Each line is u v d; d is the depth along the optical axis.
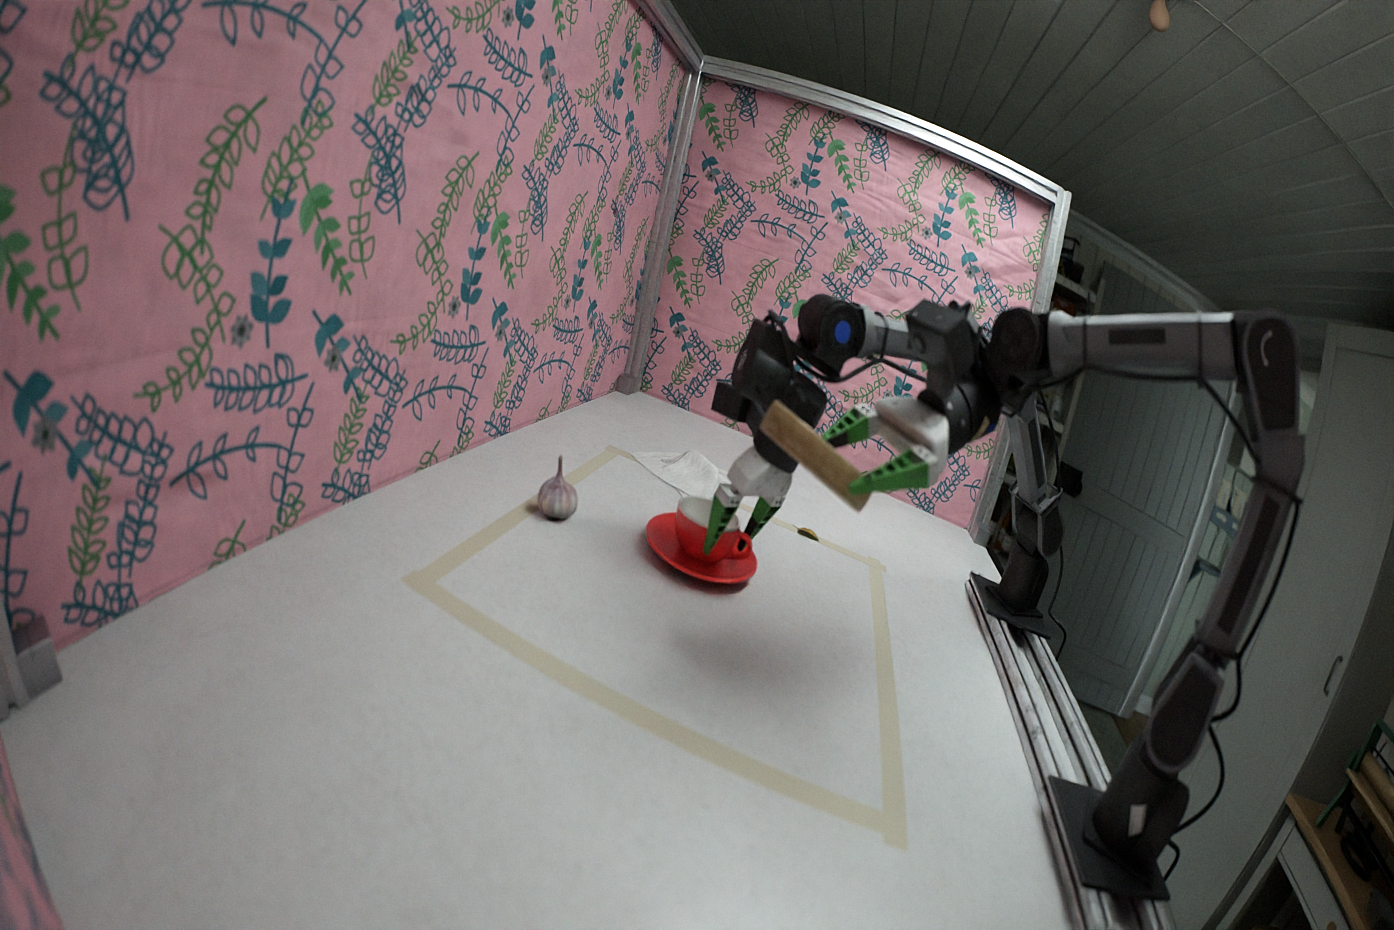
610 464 0.973
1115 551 2.364
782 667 0.598
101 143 0.202
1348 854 0.433
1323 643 0.760
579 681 0.491
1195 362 0.327
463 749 0.381
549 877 0.315
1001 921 0.337
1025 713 0.575
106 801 0.186
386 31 0.442
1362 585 0.619
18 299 0.164
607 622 0.582
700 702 0.514
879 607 0.787
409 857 0.288
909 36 1.573
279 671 0.361
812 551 0.899
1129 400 2.214
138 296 0.278
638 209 1.228
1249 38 0.529
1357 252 0.638
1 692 0.152
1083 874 0.336
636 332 1.411
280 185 0.393
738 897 0.338
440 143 0.587
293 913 0.219
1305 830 0.601
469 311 0.754
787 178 1.256
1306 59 0.407
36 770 0.155
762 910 0.332
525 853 0.325
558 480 0.738
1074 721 0.563
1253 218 1.077
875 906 0.347
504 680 0.460
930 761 0.508
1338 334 0.814
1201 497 2.121
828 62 2.099
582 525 0.752
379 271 0.561
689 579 0.711
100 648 0.266
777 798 0.430
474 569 0.587
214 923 0.183
